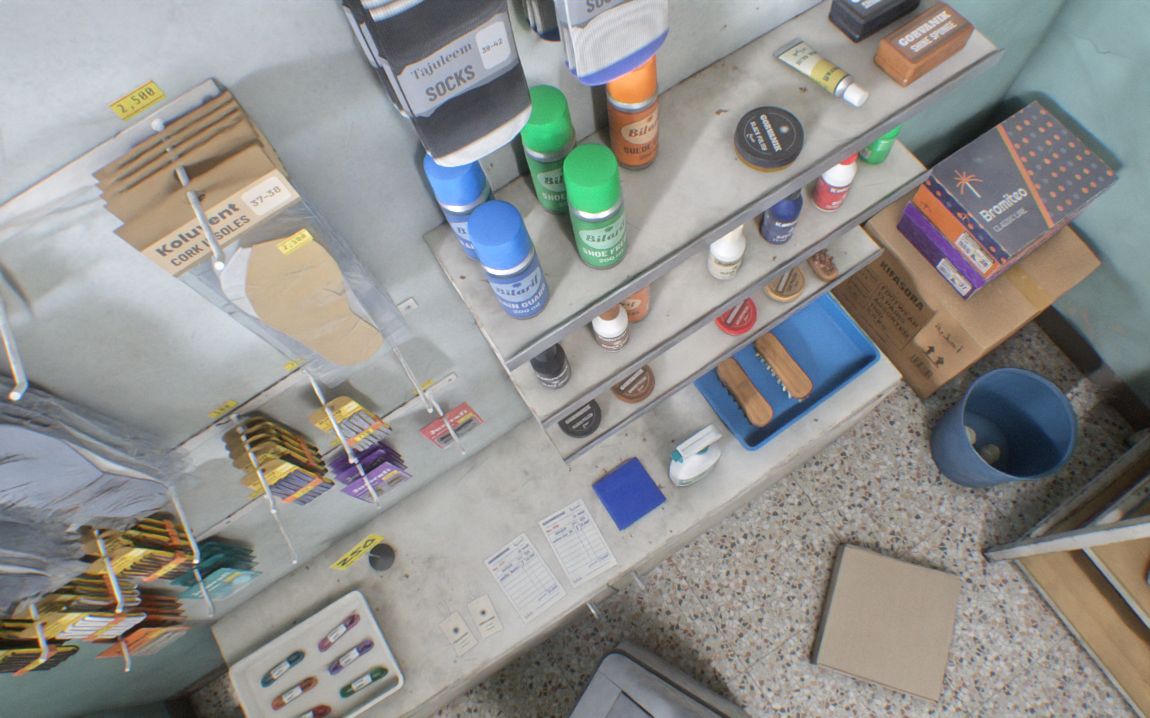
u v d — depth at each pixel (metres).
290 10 0.484
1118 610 1.586
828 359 1.497
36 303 0.556
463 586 1.416
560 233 0.772
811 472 1.935
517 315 0.731
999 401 1.837
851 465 1.930
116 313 0.616
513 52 0.492
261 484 0.859
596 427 1.191
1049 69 1.505
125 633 1.068
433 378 1.099
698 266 1.018
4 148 0.443
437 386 1.123
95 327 0.615
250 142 0.491
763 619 1.821
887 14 0.800
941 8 0.784
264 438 0.853
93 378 0.665
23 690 1.216
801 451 1.463
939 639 1.700
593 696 1.186
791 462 1.510
